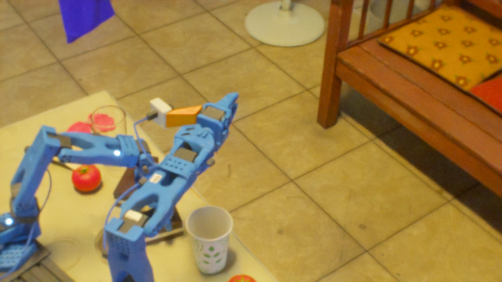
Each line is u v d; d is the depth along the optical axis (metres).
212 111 0.985
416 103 2.111
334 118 2.561
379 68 2.256
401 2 2.832
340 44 2.307
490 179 1.944
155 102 0.974
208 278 1.134
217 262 1.118
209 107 0.992
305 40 3.011
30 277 1.082
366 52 2.345
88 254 1.170
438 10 2.474
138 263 0.849
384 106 2.225
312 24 3.094
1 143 1.391
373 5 2.815
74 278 1.131
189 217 1.097
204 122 0.981
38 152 0.992
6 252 1.092
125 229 0.839
